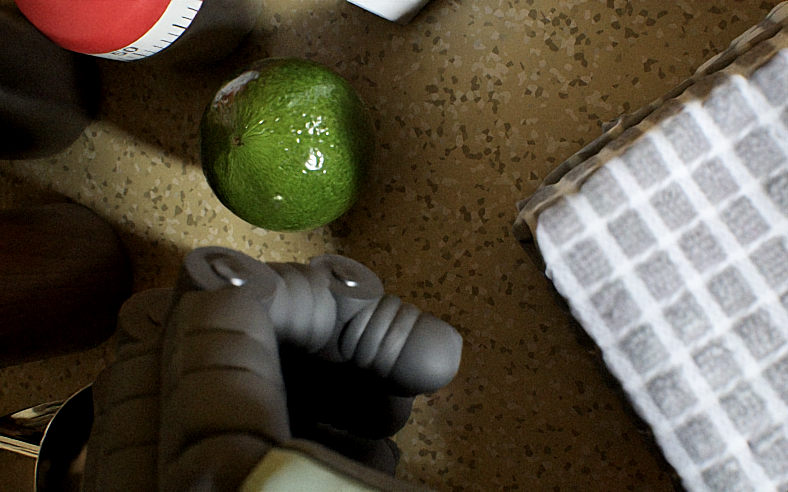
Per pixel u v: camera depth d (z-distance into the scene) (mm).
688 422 187
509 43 269
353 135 246
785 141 192
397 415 161
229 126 237
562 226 190
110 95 319
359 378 151
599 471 270
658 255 190
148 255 319
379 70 284
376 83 284
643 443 265
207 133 245
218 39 284
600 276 190
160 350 124
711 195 194
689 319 188
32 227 287
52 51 296
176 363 107
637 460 266
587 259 190
